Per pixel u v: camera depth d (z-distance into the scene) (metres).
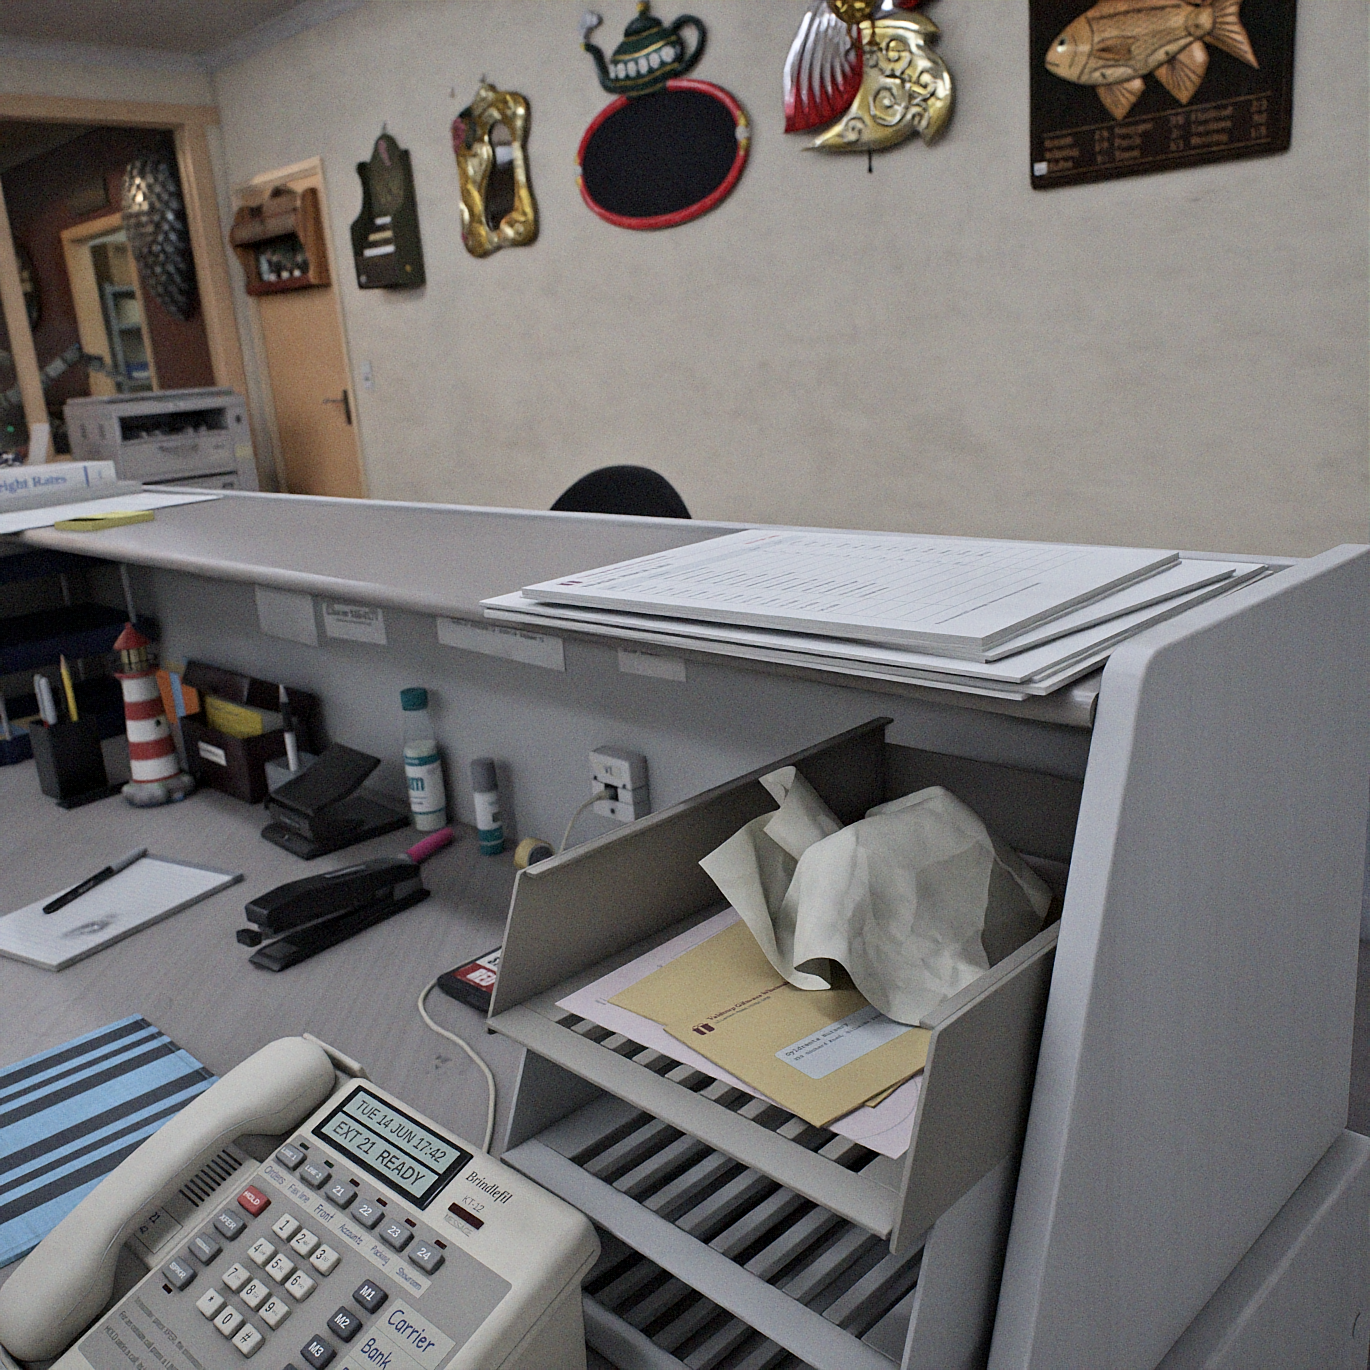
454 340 5.070
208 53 5.796
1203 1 2.782
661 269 4.169
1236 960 0.613
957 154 3.315
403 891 1.199
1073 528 3.327
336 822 1.352
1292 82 2.706
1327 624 0.639
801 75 3.524
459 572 0.928
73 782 1.594
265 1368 0.582
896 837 0.636
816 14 3.431
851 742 0.839
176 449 5.435
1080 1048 0.511
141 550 1.201
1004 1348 0.522
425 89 4.831
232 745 1.515
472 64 4.604
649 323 4.267
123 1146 0.854
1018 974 0.514
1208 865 0.575
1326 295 2.766
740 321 3.979
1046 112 3.092
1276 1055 0.670
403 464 5.546
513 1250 0.593
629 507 2.348
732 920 0.734
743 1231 0.598
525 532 1.103
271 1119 0.708
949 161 3.336
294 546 1.135
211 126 5.968
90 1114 0.895
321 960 1.108
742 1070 0.578
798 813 0.665
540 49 4.335
